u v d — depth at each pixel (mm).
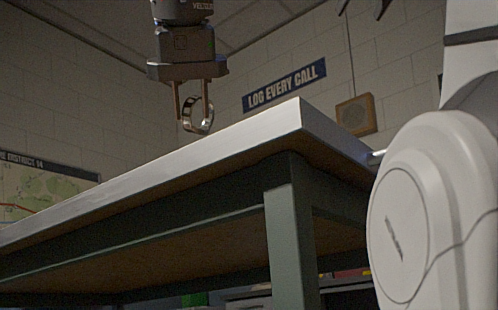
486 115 181
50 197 3132
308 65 3404
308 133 390
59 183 3202
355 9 3174
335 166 487
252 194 459
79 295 1592
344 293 3143
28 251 754
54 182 3171
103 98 3632
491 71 197
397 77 2979
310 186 467
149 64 640
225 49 3825
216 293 3960
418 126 203
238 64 3841
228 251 985
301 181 434
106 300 1681
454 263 176
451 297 177
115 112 3717
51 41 3306
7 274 801
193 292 1464
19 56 3088
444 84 249
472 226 169
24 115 3067
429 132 194
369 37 3106
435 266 181
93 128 3518
